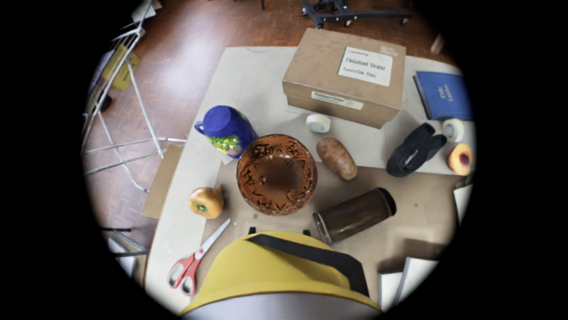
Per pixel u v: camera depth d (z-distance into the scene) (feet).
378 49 1.226
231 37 5.874
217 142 1.122
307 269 0.208
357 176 1.232
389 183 1.180
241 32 5.900
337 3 5.112
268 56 1.794
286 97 1.569
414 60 1.534
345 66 1.203
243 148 1.257
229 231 1.217
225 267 0.223
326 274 0.207
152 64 6.081
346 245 1.081
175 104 5.082
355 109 1.212
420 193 1.120
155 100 5.301
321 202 1.204
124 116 5.301
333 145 1.154
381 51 1.215
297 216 1.192
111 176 4.510
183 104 5.028
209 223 1.256
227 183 1.350
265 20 5.977
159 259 1.200
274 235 0.284
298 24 5.637
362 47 1.252
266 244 0.240
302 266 0.212
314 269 0.211
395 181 1.178
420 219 1.060
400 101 1.045
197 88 5.180
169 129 4.767
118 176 4.468
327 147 1.170
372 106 1.112
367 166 1.249
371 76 1.144
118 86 2.474
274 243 0.240
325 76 1.192
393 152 1.239
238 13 6.428
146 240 3.699
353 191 1.199
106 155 4.831
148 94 5.472
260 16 6.122
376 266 1.005
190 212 1.308
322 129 1.346
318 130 1.367
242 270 0.207
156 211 2.828
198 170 1.429
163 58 6.091
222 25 6.262
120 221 3.959
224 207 1.285
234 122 1.099
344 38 1.308
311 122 1.265
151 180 4.260
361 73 1.163
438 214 1.046
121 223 3.935
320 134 1.392
